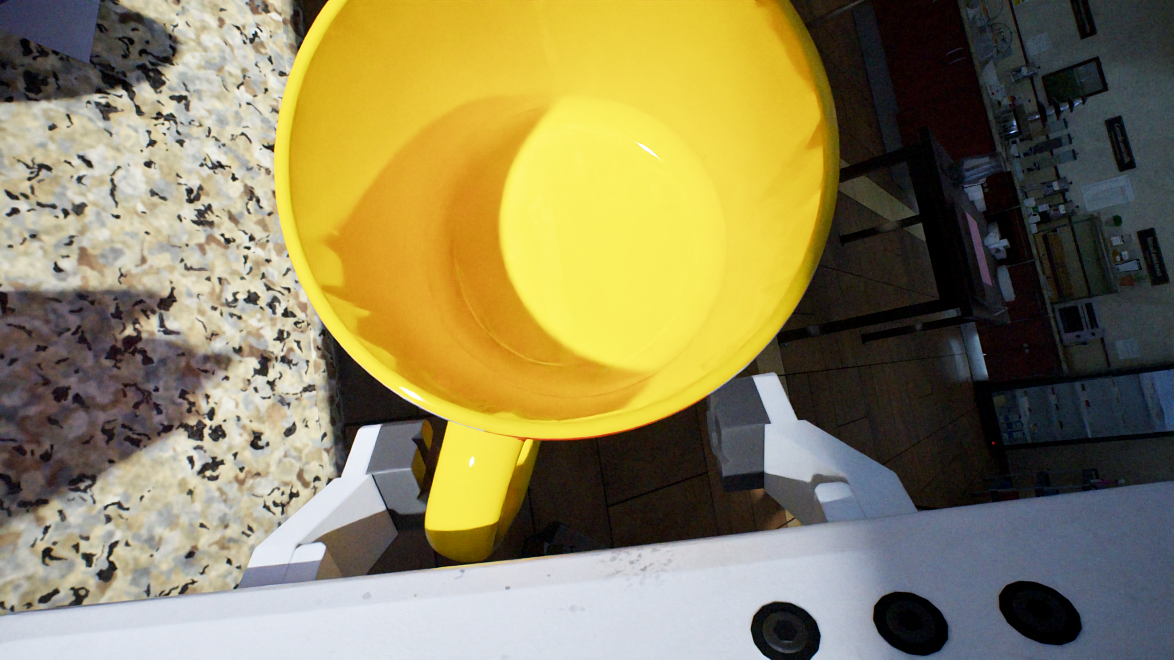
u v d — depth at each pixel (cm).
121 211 20.8
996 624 7.9
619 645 8.4
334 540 12.5
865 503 10.5
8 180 18.7
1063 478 750.5
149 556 19.4
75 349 19.1
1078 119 750.2
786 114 12.5
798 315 339.3
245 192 24.2
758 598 8.6
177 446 20.6
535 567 9.7
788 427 12.4
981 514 9.2
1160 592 7.9
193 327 21.8
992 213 747.7
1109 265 730.1
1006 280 361.6
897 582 8.5
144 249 21.1
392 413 135.2
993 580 8.3
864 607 8.3
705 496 226.9
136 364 20.2
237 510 21.6
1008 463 783.5
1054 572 8.3
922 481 472.6
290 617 9.5
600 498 182.0
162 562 19.6
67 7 20.8
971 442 668.3
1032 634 7.7
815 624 8.2
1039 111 566.9
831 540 9.2
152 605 10.1
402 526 14.0
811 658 7.9
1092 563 8.3
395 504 13.6
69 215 19.7
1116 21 731.3
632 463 197.3
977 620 7.9
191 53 23.7
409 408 138.8
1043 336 715.0
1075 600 7.9
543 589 9.2
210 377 21.9
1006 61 793.8
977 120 580.4
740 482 13.4
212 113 23.8
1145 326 710.1
